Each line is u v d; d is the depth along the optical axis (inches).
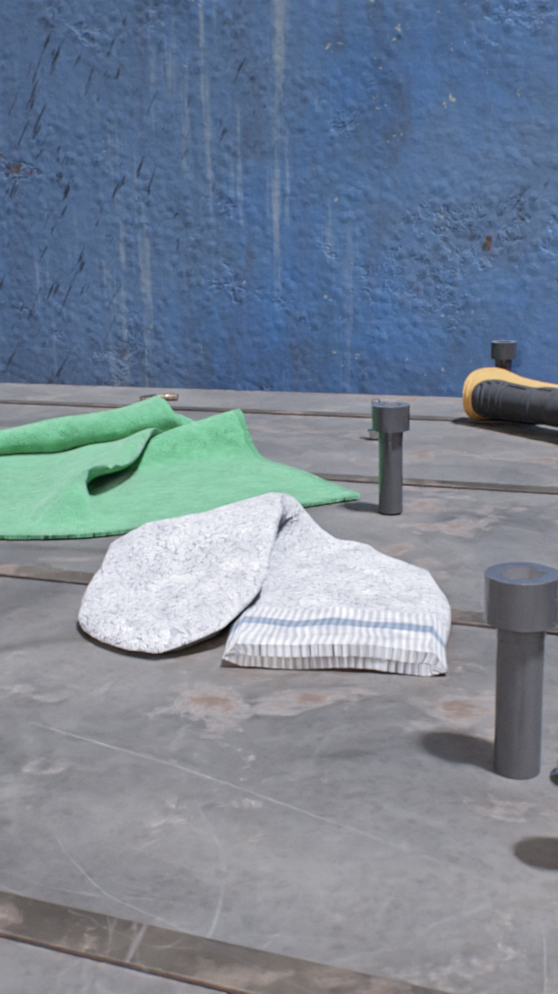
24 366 40.64
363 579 15.68
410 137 33.76
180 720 12.34
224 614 14.42
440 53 32.89
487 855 9.55
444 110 33.22
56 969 8.21
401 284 34.87
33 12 37.36
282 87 34.85
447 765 11.16
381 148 34.15
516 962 8.16
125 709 12.66
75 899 9.07
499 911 8.77
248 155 35.75
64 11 36.95
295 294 36.22
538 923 8.61
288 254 36.00
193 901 9.00
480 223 33.57
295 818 10.23
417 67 33.22
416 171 33.92
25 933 8.55
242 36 34.95
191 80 35.88
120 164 37.45
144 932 8.52
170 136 36.57
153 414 26.58
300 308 36.27
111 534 19.83
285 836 9.93
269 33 34.61
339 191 34.93
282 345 36.78
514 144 32.71
